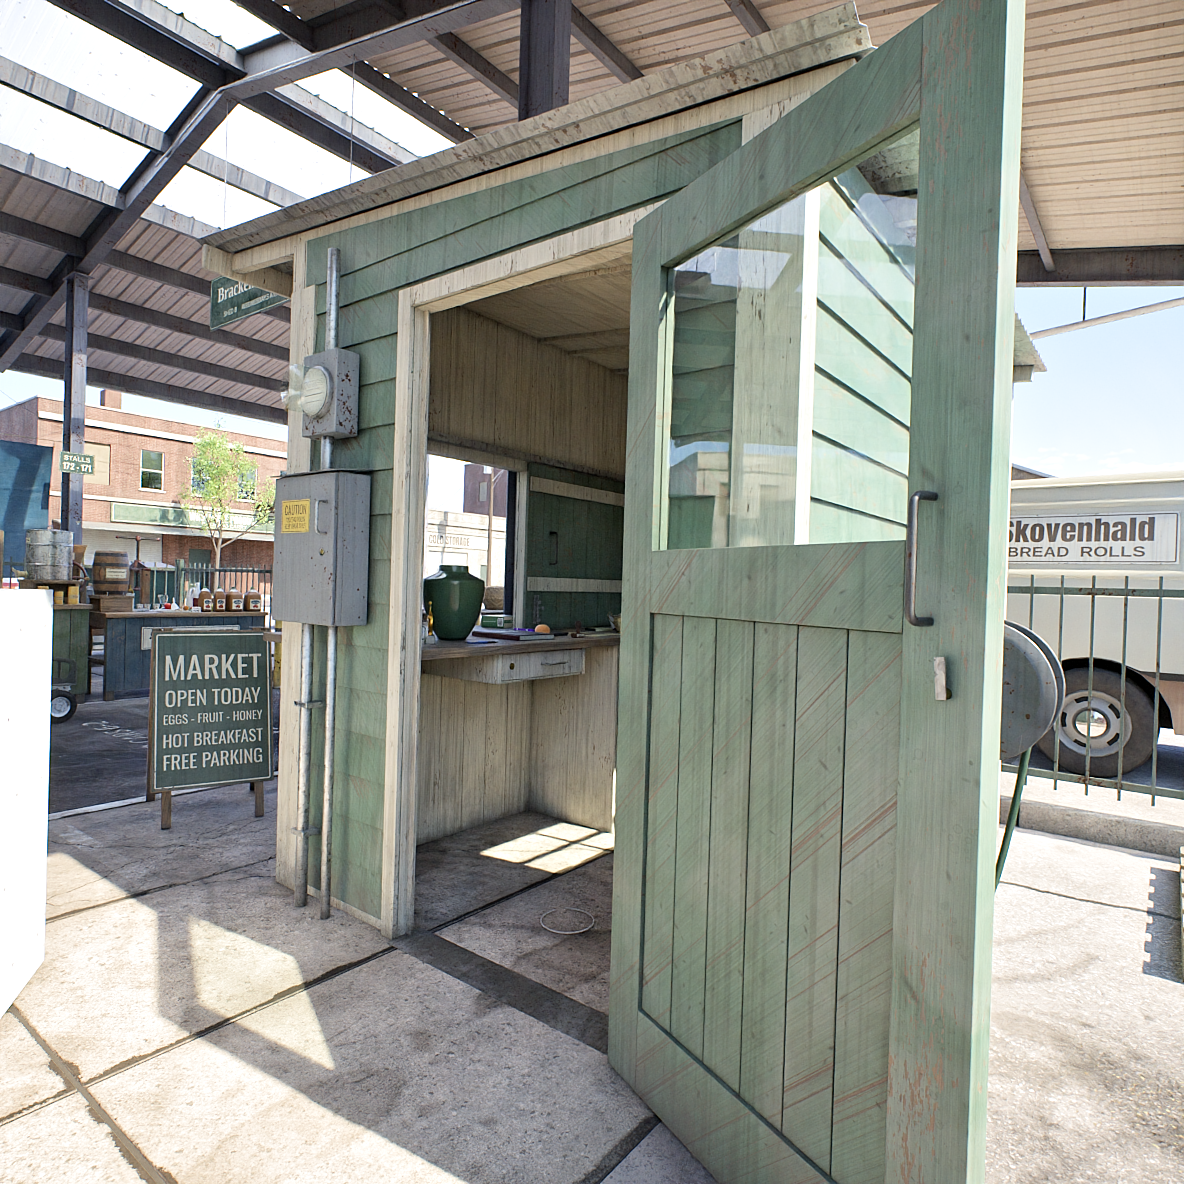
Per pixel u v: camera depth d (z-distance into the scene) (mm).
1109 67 4533
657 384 1688
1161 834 3438
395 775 2403
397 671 2403
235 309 6502
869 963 1169
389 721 2425
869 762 1177
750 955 1399
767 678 1377
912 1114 1087
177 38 6031
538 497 3785
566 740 3674
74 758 4591
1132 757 4733
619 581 4340
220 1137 1541
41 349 10887
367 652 2531
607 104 1805
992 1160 1541
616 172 1912
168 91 6863
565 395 3964
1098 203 6160
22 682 1997
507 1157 1510
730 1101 1423
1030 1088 1771
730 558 1457
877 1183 1148
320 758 2681
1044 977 2292
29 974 2101
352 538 2453
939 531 1070
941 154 1081
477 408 3469
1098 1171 1520
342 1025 1939
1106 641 4819
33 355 11000
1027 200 5951
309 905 2641
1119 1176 1509
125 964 2208
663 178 1820
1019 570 5214
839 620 1223
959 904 1031
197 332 10730
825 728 1256
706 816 1518
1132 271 6838
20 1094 1649
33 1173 1435
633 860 1725
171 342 11180
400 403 2411
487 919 2573
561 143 2000
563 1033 1933
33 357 11001
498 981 2167
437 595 2908
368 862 2501
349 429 2524
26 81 6400
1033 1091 1761
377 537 2499
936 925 1061
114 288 9669
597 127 1913
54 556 6390
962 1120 1021
